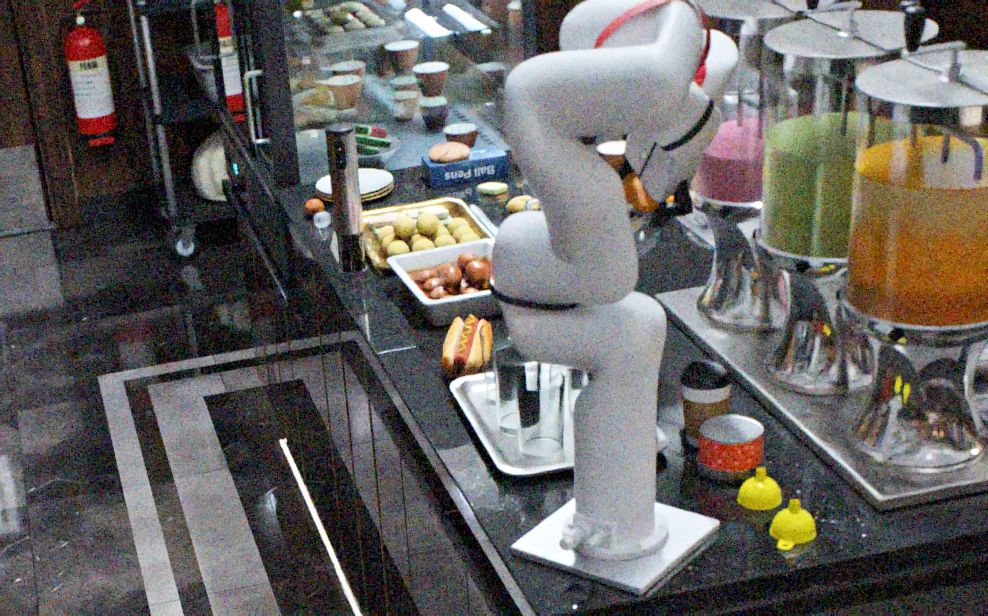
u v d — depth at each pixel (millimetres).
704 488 2048
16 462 4395
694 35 1624
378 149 3463
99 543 3954
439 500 2271
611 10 1657
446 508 2249
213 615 3610
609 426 1832
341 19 3324
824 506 1976
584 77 1585
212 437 4381
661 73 1555
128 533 3979
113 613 3668
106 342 5047
